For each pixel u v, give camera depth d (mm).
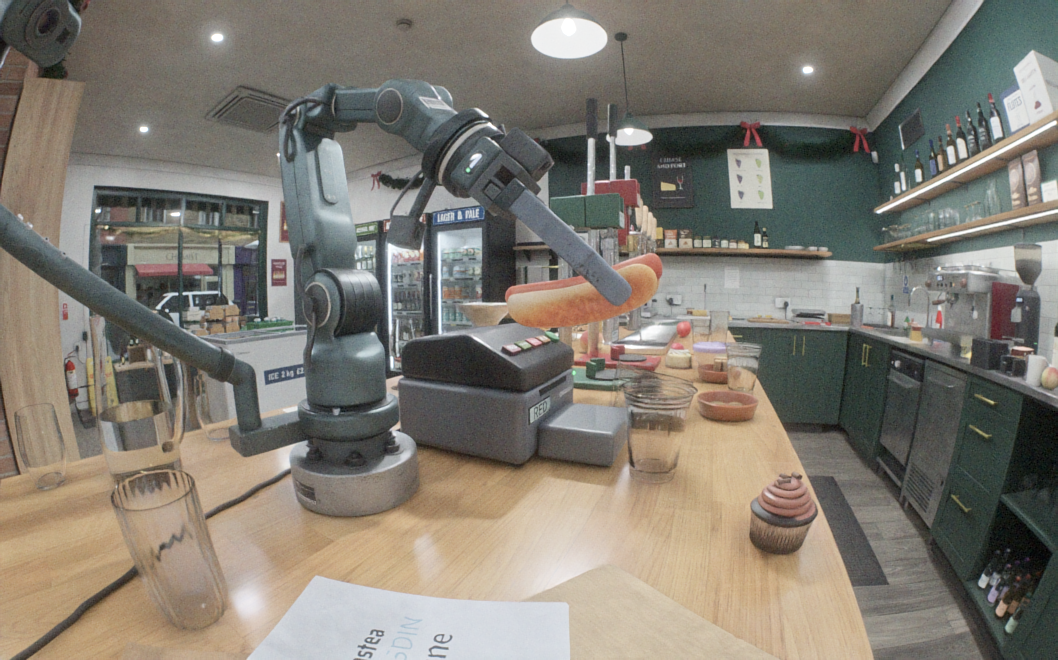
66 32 101
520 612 240
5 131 525
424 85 305
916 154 1824
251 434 331
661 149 3796
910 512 1450
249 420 336
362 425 377
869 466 2110
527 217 265
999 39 612
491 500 413
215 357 303
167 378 3697
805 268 3294
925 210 2023
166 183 3732
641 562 296
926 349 1430
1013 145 737
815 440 2739
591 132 941
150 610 166
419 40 2397
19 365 766
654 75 2877
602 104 3546
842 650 152
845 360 2771
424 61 2704
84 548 189
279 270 5606
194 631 167
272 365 2703
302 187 378
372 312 409
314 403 381
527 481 459
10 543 125
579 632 220
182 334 274
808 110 2944
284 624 202
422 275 4256
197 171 4102
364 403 390
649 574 279
